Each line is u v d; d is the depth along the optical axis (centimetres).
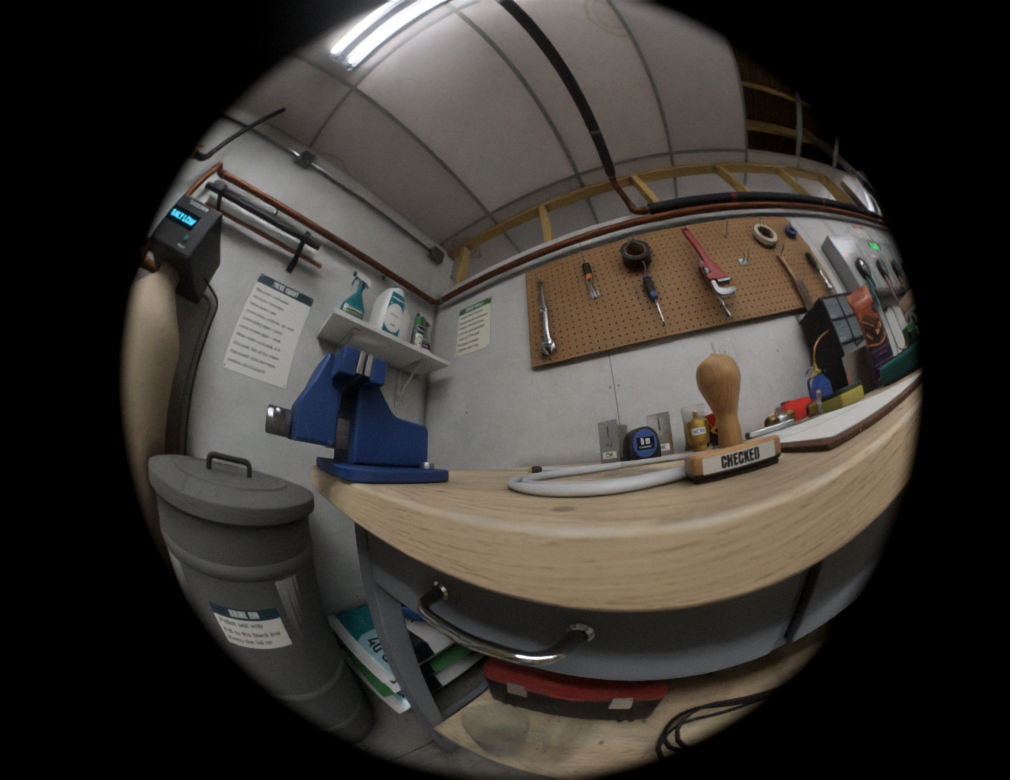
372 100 35.0
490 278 108.8
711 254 58.7
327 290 71.4
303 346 61.5
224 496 11.2
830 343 22.5
